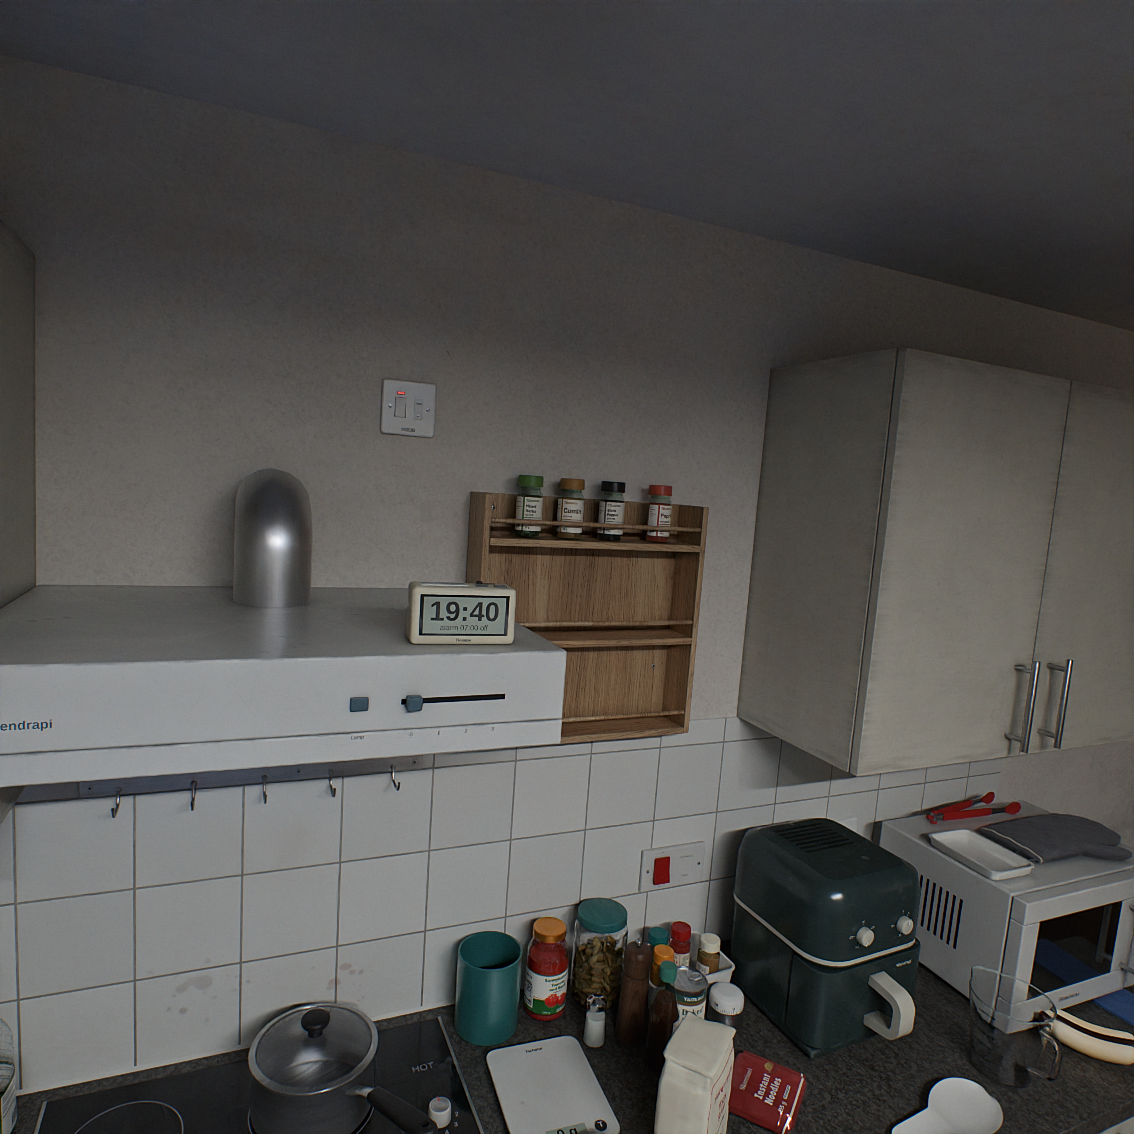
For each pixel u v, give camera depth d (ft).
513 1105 3.667
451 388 4.005
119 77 3.202
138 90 3.276
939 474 4.030
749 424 4.797
